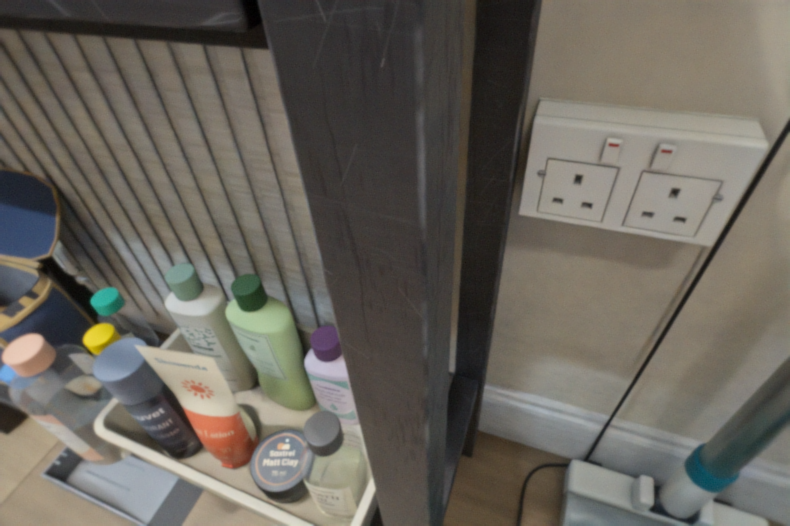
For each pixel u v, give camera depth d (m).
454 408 0.510
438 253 0.136
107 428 0.432
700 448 0.473
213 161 0.421
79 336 0.566
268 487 0.422
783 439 0.511
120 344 0.399
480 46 0.281
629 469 0.637
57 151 0.492
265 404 0.522
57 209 0.535
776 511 0.583
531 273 0.474
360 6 0.083
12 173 0.551
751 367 0.457
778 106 0.300
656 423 0.570
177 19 0.097
